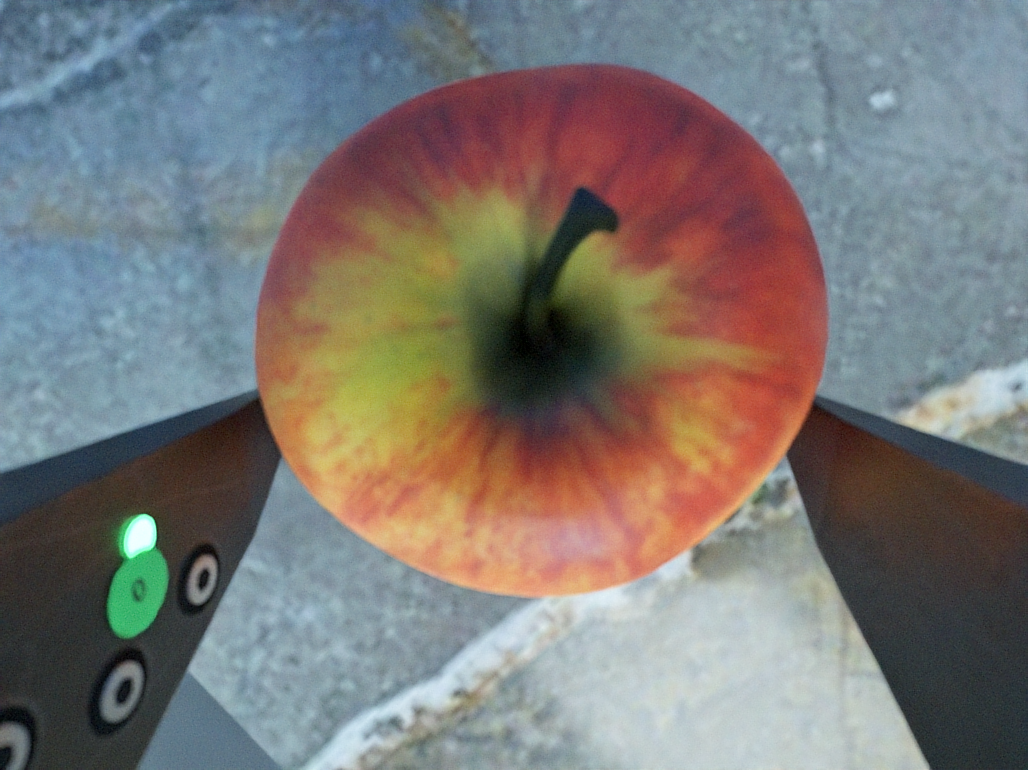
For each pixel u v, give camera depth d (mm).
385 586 135
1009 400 135
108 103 134
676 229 70
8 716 59
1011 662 63
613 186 70
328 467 77
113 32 134
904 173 135
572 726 136
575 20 134
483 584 83
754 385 73
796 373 75
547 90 75
